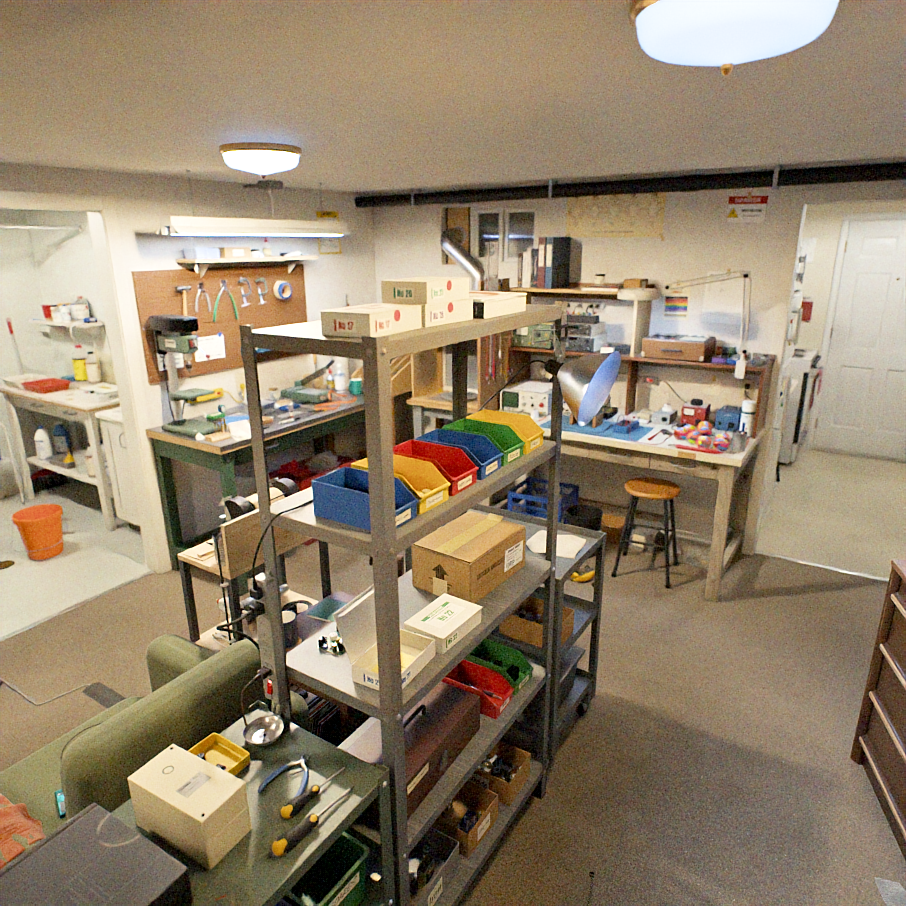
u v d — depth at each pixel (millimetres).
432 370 4539
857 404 5590
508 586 1838
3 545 4149
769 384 3581
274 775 1349
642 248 3812
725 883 1921
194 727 1468
